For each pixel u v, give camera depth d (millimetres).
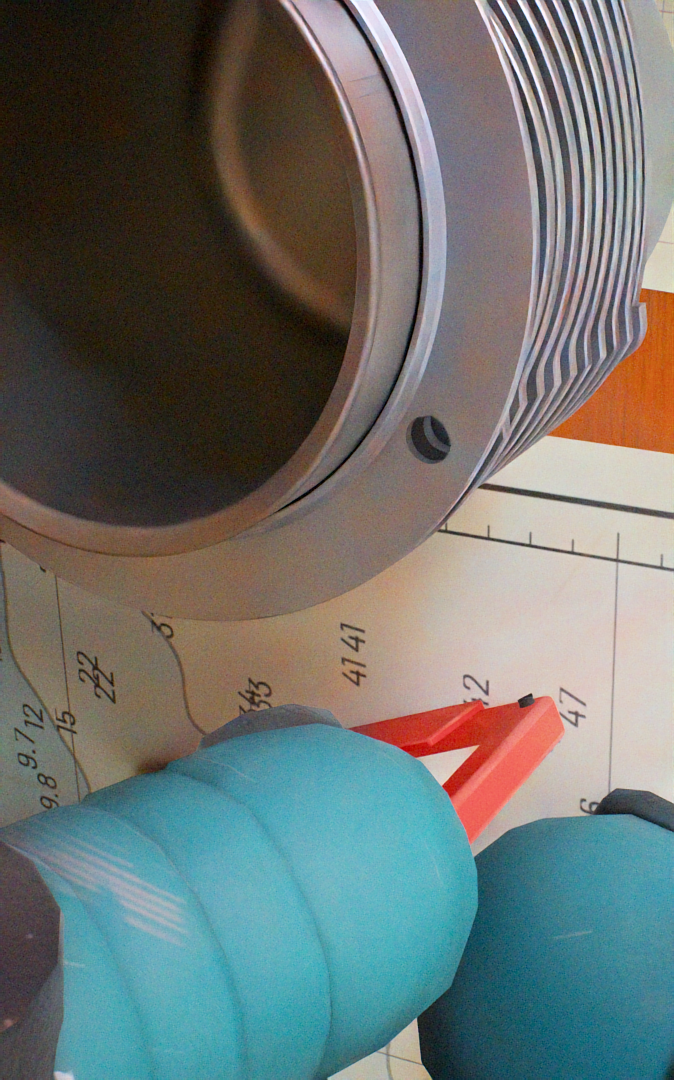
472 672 330
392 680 337
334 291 294
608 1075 80
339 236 290
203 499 224
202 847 70
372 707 341
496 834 341
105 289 263
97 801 74
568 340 230
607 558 310
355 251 290
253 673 350
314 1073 73
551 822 92
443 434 221
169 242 280
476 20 188
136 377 256
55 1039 63
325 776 75
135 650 360
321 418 200
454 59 191
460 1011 86
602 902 85
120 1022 65
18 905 64
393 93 194
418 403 208
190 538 212
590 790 329
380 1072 376
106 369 253
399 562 327
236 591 228
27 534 238
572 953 83
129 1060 65
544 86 201
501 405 204
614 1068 79
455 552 322
